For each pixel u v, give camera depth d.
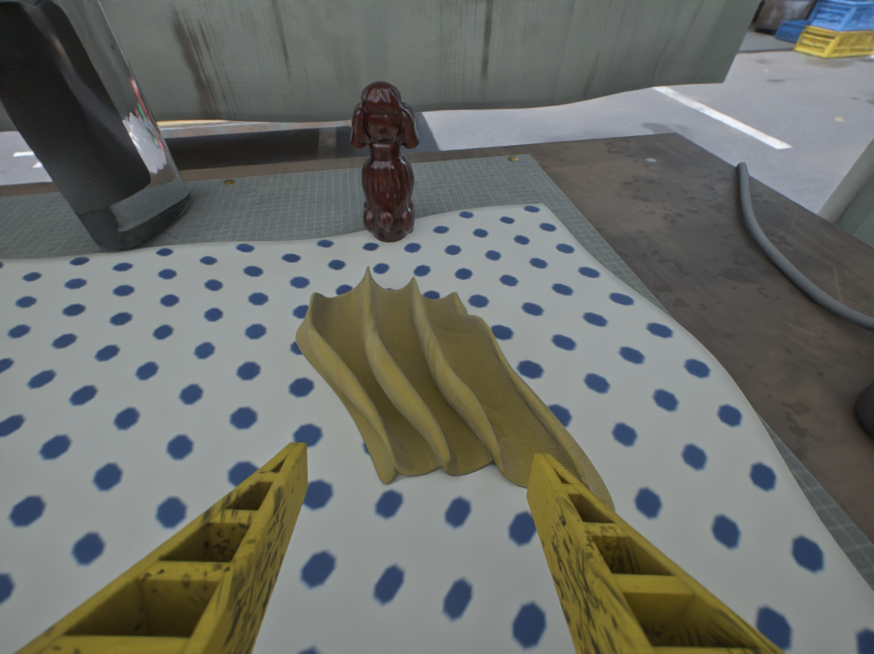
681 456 0.143
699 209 0.293
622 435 0.149
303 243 0.242
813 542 0.122
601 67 0.449
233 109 0.420
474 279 0.217
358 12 0.381
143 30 0.369
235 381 0.169
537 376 0.169
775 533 0.124
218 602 0.057
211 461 0.144
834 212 0.429
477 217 0.262
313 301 0.175
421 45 0.415
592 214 0.289
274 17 0.366
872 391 0.161
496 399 0.156
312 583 0.116
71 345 0.185
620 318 0.193
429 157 0.364
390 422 0.152
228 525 0.072
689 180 0.327
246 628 0.065
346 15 0.379
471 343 0.174
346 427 0.153
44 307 0.203
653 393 0.162
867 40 3.731
